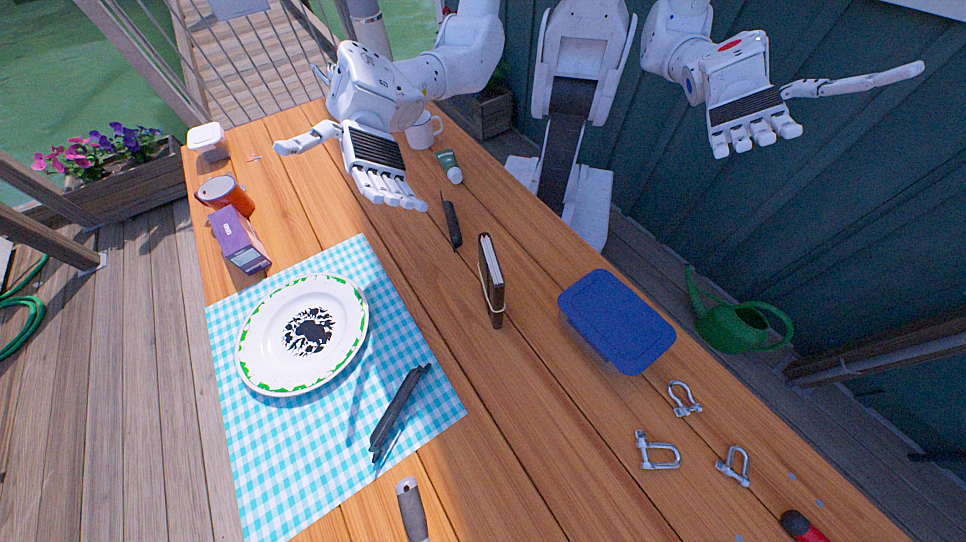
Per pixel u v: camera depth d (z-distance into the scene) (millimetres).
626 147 1508
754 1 887
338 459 477
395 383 536
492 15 607
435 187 803
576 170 1354
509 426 493
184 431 1210
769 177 1071
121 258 1711
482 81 650
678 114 1208
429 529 427
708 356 540
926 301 876
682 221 1449
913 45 701
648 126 1358
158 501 1087
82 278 1646
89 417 1253
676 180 1372
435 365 551
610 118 1503
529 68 1795
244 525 437
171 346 1409
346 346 556
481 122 1976
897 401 1054
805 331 1221
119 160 1783
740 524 415
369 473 466
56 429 1232
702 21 660
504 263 665
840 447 1090
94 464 1159
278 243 722
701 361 535
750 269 1287
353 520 436
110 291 1592
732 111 399
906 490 1014
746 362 1265
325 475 466
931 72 689
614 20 644
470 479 457
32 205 1787
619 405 503
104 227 1851
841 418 1139
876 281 963
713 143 379
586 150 1742
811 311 1167
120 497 1099
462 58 599
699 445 468
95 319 1504
